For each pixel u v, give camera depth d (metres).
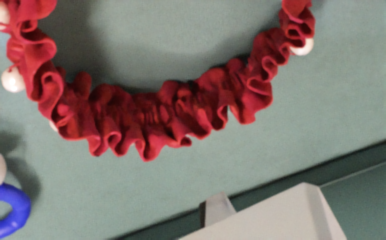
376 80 0.425
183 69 0.383
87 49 0.361
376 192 0.434
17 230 0.416
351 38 0.402
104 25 0.356
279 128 0.426
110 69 0.371
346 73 0.416
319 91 0.418
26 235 0.420
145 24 0.362
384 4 0.395
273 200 0.125
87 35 0.356
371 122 0.443
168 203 0.436
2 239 0.417
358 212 0.429
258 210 0.124
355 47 0.406
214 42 0.379
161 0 0.357
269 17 0.379
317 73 0.410
